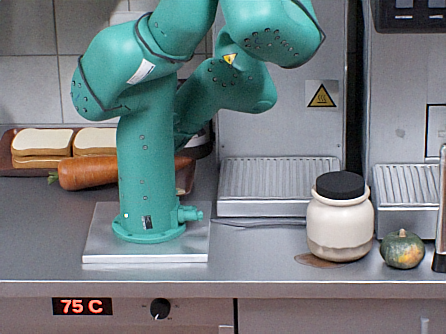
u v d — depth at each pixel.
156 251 2.138
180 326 2.203
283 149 2.407
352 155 2.507
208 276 2.087
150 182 2.132
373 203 2.236
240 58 2.197
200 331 2.205
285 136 2.396
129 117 2.122
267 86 2.186
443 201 2.033
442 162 2.005
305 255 2.141
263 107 2.199
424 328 2.086
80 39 2.607
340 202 2.065
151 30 1.961
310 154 2.409
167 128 2.114
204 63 2.150
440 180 2.022
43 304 2.156
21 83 2.652
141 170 2.123
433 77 2.220
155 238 2.159
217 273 2.095
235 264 2.121
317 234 2.098
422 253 2.084
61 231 2.242
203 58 2.613
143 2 2.569
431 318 2.128
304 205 2.253
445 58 2.205
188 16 1.901
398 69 2.217
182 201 2.306
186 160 2.364
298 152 2.408
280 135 2.396
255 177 2.342
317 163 2.380
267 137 2.399
